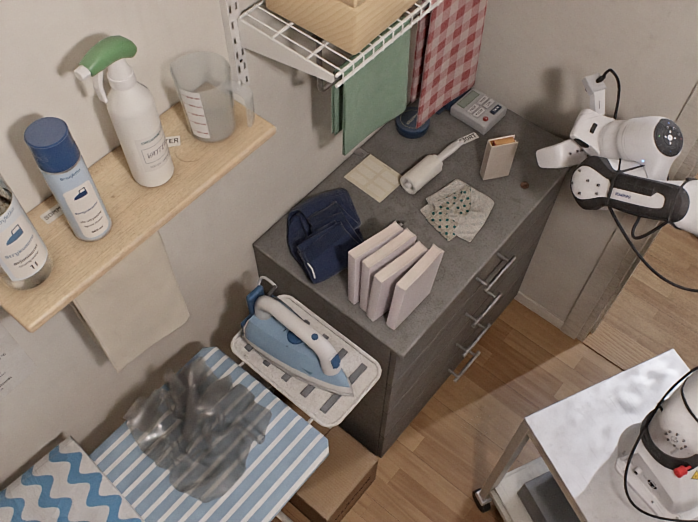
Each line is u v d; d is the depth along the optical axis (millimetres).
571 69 1798
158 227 1094
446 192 1798
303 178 1749
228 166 1152
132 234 1076
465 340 2222
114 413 1668
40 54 960
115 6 1012
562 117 1922
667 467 1468
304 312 1628
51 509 1358
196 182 1131
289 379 1540
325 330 1604
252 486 1396
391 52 1378
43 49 959
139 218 1092
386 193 1808
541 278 2462
